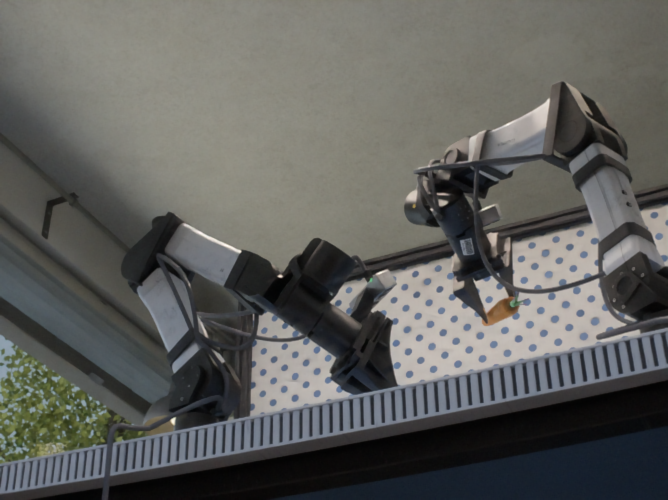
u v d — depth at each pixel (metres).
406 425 1.130
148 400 3.758
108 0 2.768
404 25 2.868
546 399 1.083
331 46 2.933
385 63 2.994
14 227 3.246
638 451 1.244
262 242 3.747
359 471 1.164
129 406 3.581
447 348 2.332
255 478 1.211
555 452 1.238
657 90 3.094
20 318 3.155
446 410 1.109
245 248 3.778
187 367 1.422
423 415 1.117
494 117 3.196
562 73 3.033
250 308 1.495
